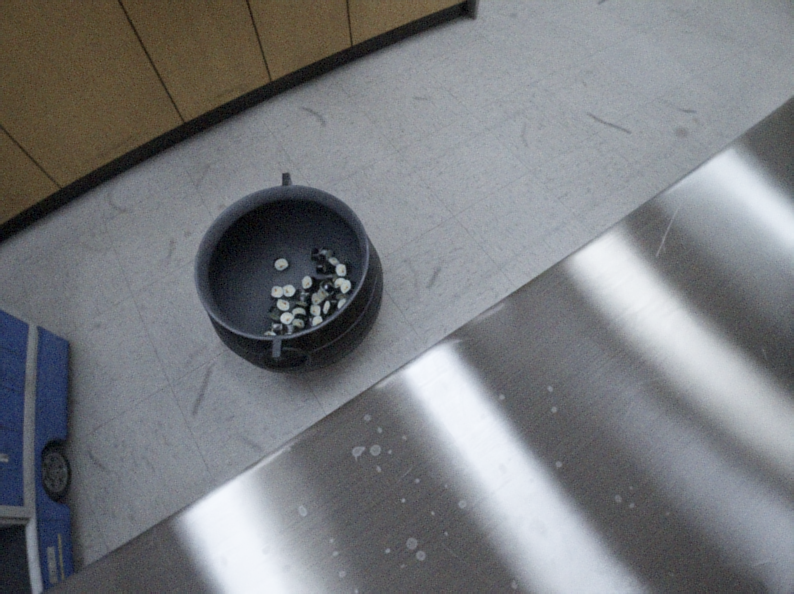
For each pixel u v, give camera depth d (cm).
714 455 16.2
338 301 108.0
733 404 17.0
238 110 148.1
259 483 16.1
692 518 15.3
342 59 156.4
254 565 14.9
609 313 18.8
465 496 15.9
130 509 97.0
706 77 157.6
